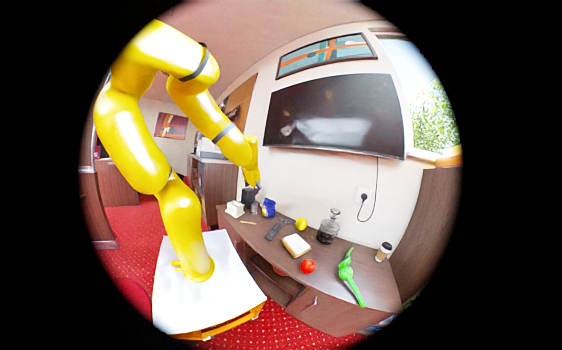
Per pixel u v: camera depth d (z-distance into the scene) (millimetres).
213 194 970
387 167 314
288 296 351
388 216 287
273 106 736
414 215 160
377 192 350
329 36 339
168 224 116
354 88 334
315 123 522
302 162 667
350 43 252
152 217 707
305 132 568
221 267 230
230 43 654
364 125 341
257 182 463
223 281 179
